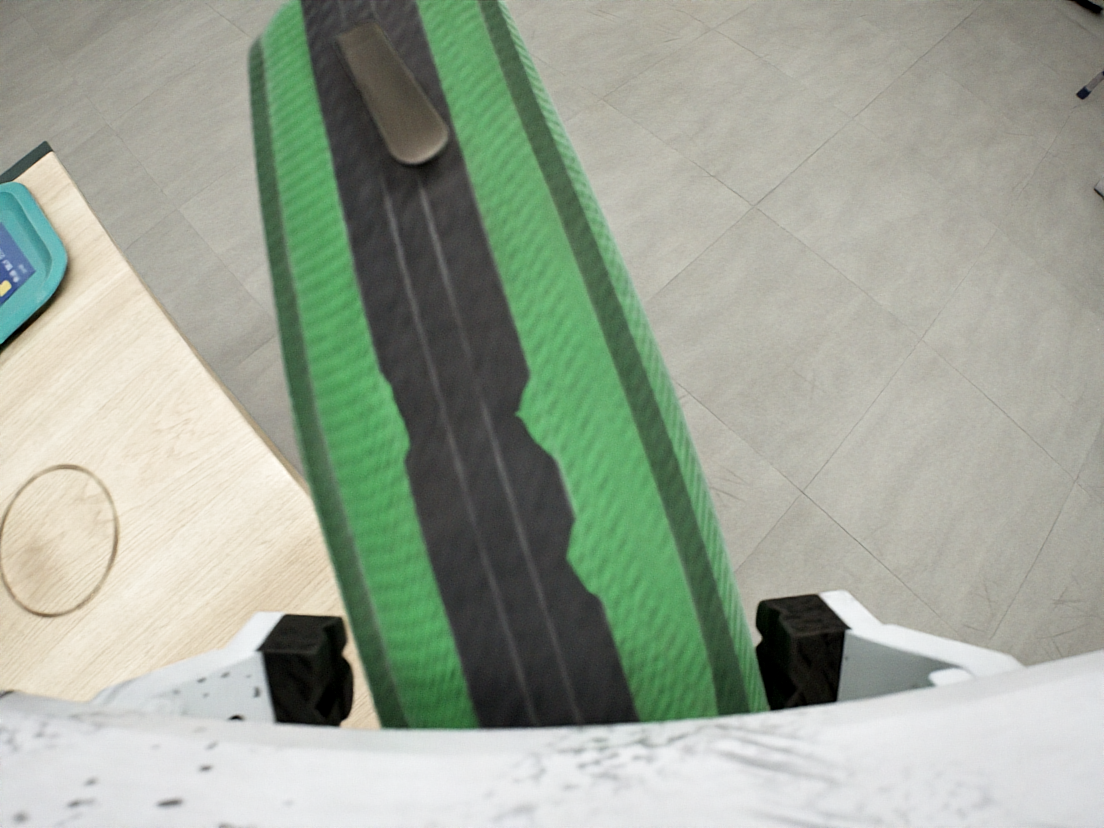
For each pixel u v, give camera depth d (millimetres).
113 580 373
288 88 111
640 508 94
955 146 1615
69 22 1772
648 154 1531
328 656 100
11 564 371
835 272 1417
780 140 1574
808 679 96
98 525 387
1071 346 1373
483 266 99
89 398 422
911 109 1663
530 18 1734
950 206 1522
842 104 1647
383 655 94
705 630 92
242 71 1633
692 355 1320
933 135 1626
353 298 101
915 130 1627
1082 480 1237
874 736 55
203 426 418
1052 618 1117
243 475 406
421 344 98
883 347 1346
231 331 1308
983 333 1373
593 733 61
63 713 58
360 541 97
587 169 1505
